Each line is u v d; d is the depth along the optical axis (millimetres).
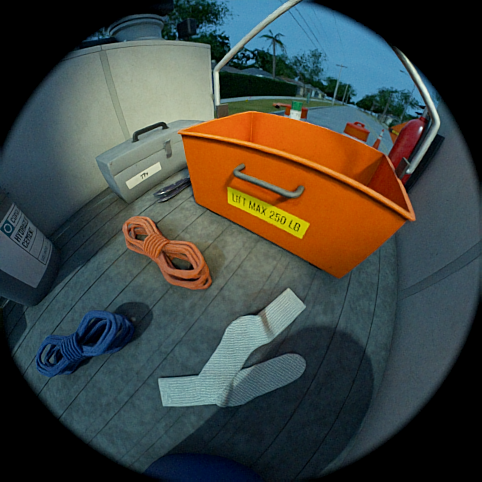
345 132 2078
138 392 198
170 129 541
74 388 163
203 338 279
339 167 428
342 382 208
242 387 218
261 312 305
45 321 241
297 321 295
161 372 231
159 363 240
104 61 261
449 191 189
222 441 151
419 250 279
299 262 382
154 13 252
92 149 462
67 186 439
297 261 384
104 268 361
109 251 398
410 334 194
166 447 133
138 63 368
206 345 271
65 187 432
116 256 385
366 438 104
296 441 144
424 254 254
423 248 264
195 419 179
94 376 197
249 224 399
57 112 253
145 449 120
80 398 155
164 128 550
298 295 331
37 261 261
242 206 365
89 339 229
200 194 436
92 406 153
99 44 252
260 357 257
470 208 118
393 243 417
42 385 132
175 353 257
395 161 373
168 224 459
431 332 142
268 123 464
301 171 221
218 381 217
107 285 334
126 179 463
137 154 450
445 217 199
